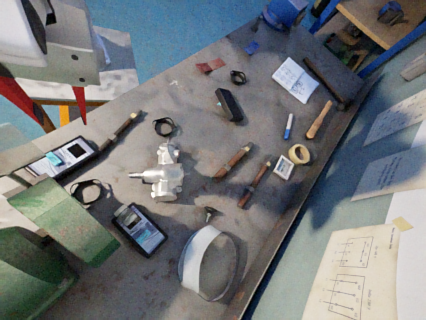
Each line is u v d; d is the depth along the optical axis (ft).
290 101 3.242
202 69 2.894
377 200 1.590
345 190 2.005
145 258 1.834
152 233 1.849
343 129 2.964
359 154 2.325
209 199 2.220
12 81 1.027
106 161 2.031
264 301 1.739
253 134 2.759
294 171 2.745
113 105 2.271
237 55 3.239
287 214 2.303
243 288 1.895
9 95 1.019
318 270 1.513
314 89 3.500
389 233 1.318
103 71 3.093
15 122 4.603
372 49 7.369
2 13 0.588
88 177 1.930
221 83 2.914
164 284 1.809
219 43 3.205
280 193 2.544
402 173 1.619
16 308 1.141
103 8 6.469
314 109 3.353
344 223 1.671
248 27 3.591
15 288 1.107
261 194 2.452
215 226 2.133
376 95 3.389
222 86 2.899
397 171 1.670
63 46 0.799
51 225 1.111
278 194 2.529
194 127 2.500
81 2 2.471
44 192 1.188
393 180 1.625
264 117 2.940
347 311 1.181
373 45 7.083
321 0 10.081
